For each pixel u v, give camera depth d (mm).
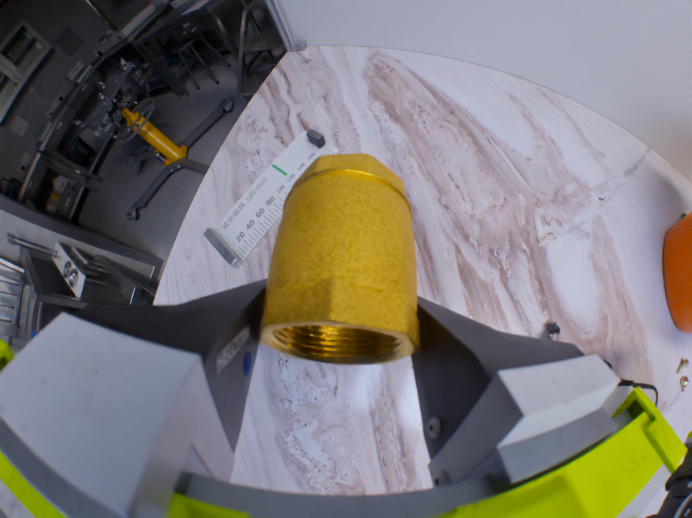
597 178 244
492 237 261
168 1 1118
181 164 1411
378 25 323
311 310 58
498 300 244
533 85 298
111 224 1592
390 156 308
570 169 257
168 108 1816
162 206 1472
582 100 266
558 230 245
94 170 1950
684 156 162
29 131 1036
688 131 122
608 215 231
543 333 224
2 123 671
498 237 260
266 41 1127
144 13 1023
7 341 410
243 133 370
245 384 63
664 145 192
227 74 1735
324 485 226
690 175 172
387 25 318
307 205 78
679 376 132
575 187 250
